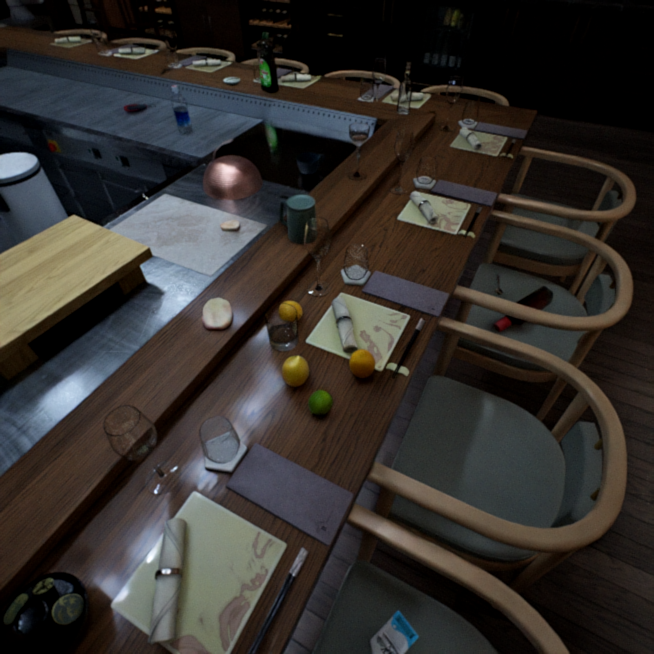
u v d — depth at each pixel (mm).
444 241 1383
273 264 1230
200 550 729
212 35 5182
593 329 1246
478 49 4017
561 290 1678
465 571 792
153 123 2228
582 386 1089
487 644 900
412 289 1209
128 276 1236
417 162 1780
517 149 1864
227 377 1002
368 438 890
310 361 1035
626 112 3807
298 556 727
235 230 1478
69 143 2242
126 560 730
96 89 2608
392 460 1654
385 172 1659
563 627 1279
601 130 3876
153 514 784
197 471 841
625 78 3655
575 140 3727
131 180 2178
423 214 1444
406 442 1226
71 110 2363
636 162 3426
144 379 944
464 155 1825
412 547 821
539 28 3704
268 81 2210
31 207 2189
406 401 1846
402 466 1172
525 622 737
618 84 3704
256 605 684
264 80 2229
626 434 1728
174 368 965
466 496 1111
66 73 2751
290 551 739
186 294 1254
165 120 2256
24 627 600
